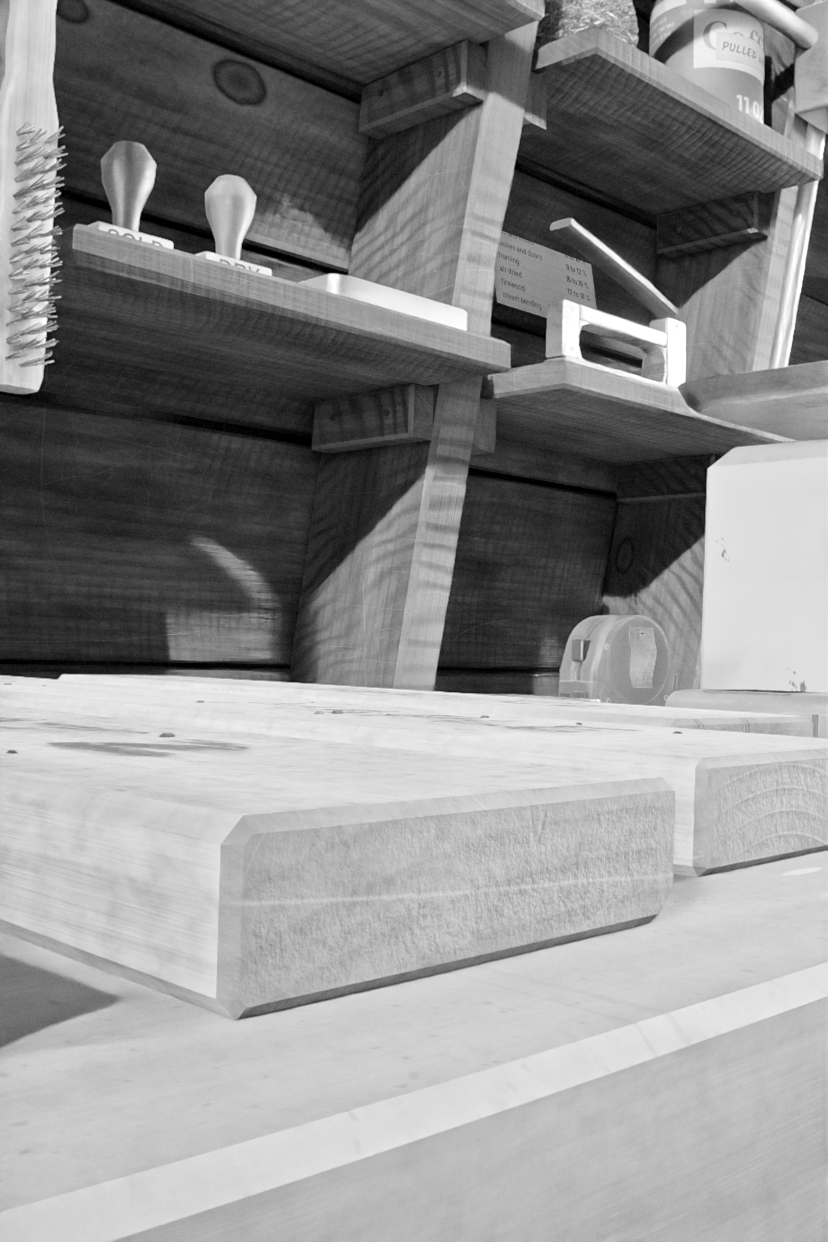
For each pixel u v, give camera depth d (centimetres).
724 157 114.3
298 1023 13.7
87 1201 9.2
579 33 95.8
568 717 42.3
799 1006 16.0
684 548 129.0
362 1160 10.8
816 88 117.3
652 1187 13.8
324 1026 13.6
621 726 33.7
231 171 96.6
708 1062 14.6
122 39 88.6
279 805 14.8
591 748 25.6
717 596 99.4
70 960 16.1
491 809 16.5
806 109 118.2
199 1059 12.4
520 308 117.2
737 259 126.1
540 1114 12.5
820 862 25.8
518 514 125.3
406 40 94.0
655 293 113.7
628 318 132.0
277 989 13.9
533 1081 12.6
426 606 99.6
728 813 24.1
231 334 82.3
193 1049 12.7
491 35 92.8
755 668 96.6
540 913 17.3
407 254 100.3
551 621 131.6
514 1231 12.2
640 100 103.0
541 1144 12.5
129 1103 11.1
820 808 26.8
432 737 28.6
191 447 98.3
